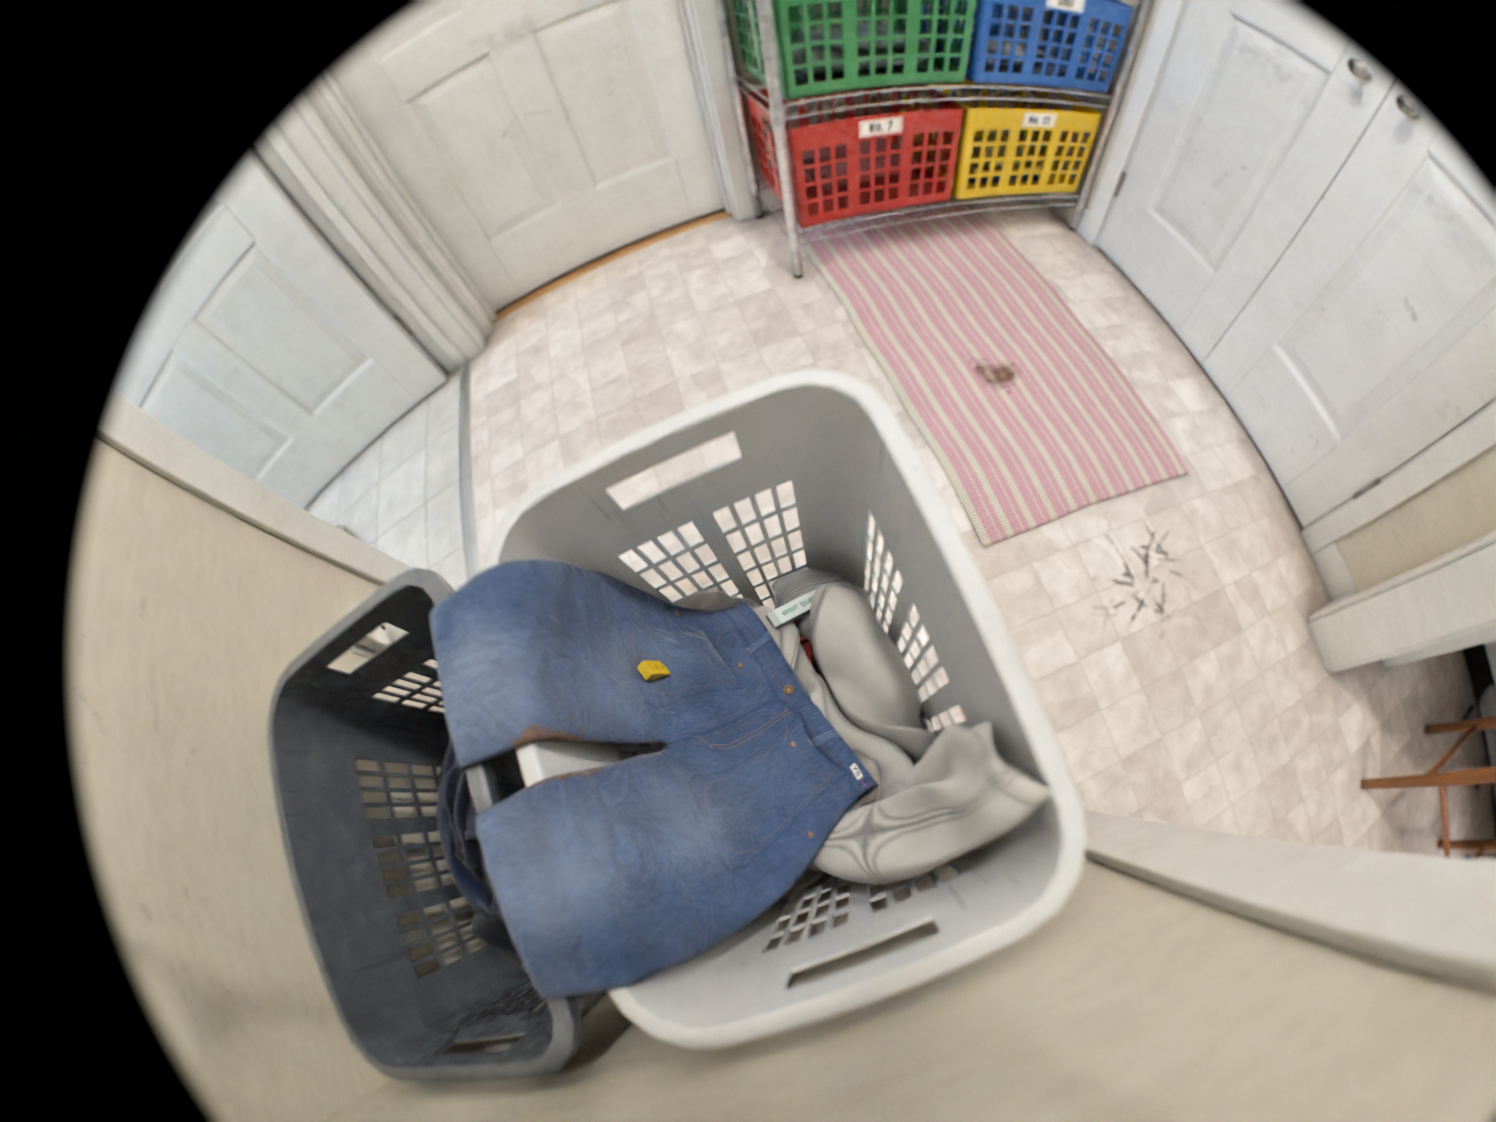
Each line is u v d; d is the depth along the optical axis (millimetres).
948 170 910
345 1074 235
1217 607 949
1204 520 986
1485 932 67
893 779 520
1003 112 747
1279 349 805
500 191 795
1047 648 938
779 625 571
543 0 330
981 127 788
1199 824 869
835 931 392
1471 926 75
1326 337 663
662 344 1091
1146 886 304
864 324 1078
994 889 345
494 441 1057
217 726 254
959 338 1068
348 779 409
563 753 345
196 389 443
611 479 366
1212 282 870
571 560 424
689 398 1054
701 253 1160
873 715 553
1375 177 316
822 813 485
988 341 1066
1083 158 908
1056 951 282
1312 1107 77
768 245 1158
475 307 1035
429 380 1058
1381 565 769
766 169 1026
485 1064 264
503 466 1040
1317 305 642
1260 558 969
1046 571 966
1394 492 662
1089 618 948
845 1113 194
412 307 841
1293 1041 108
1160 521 985
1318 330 673
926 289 1102
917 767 432
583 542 419
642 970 290
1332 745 886
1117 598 954
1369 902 131
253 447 736
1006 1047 205
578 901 286
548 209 933
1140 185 862
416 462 1061
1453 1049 50
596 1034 391
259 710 322
